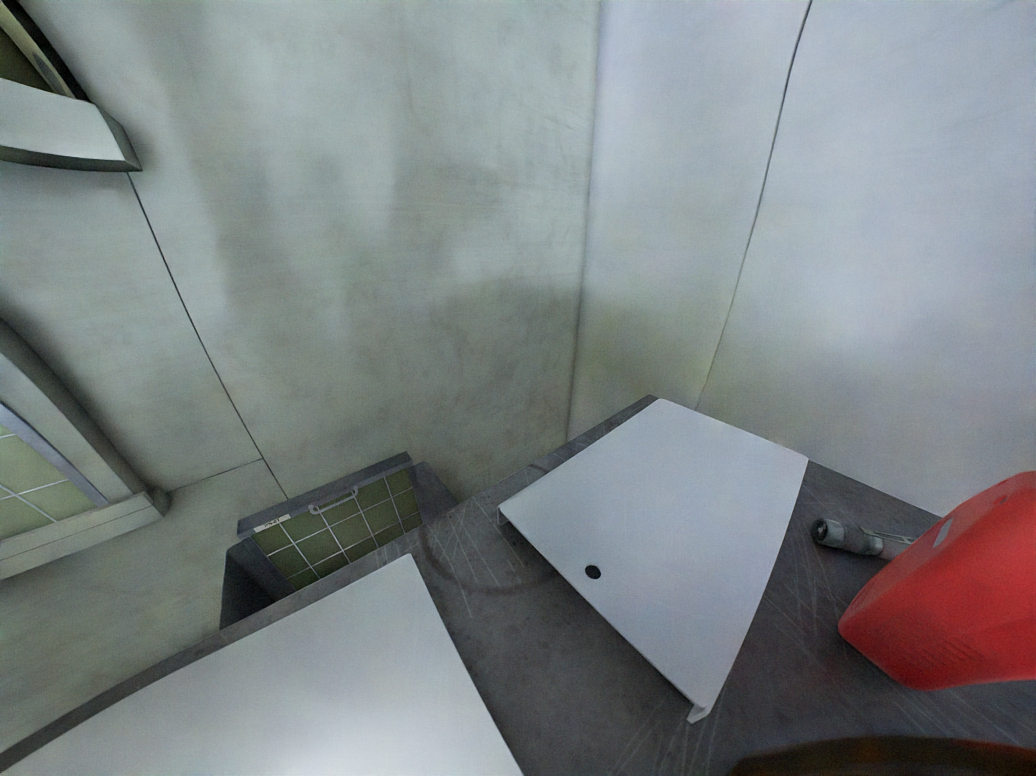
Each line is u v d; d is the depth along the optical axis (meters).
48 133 0.262
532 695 0.099
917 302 0.426
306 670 0.092
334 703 0.084
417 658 0.098
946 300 0.398
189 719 0.076
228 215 0.428
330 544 0.666
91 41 0.281
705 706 0.081
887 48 0.364
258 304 0.507
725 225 0.643
